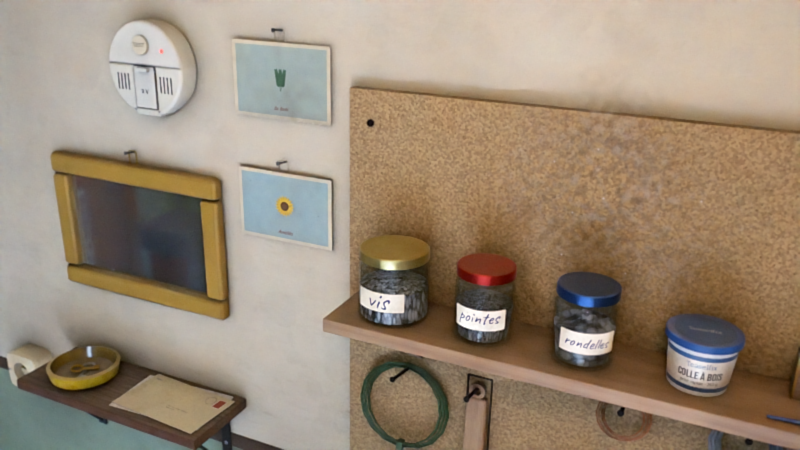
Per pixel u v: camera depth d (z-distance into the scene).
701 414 0.739
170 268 1.149
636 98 0.791
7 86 1.192
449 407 0.995
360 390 1.051
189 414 1.123
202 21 0.996
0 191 1.277
